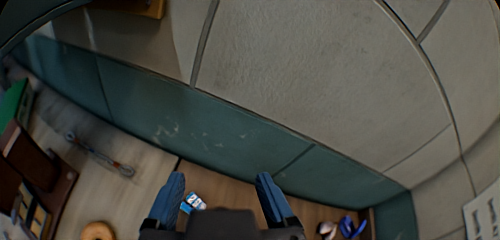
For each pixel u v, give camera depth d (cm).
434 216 23.5
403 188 36.1
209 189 37.7
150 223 6.8
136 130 35.1
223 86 22.1
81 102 30.9
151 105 27.4
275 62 18.3
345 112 21.5
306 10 13.0
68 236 15.2
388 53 13.5
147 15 13.8
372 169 30.8
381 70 15.4
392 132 22.0
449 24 6.3
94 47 18.0
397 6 9.1
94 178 26.0
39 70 21.6
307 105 22.1
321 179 36.9
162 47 18.3
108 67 21.3
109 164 29.6
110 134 33.4
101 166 28.3
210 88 22.7
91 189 24.3
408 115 18.7
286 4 12.9
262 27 15.3
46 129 22.1
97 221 21.5
